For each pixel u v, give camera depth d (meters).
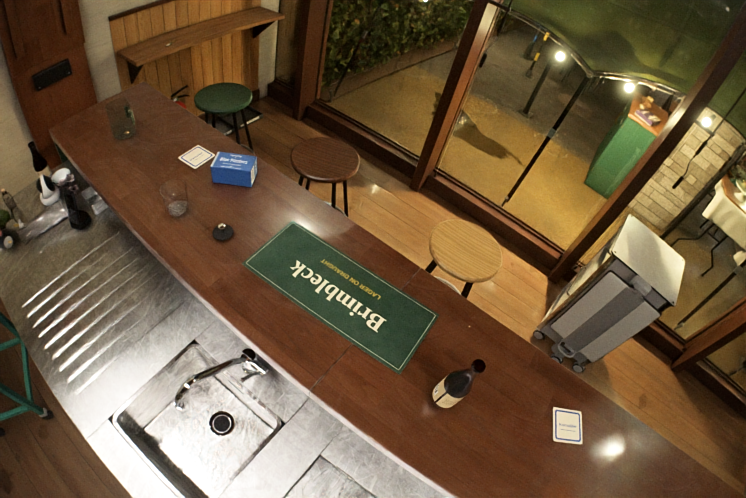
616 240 1.765
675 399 2.300
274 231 1.076
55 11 1.268
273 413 0.954
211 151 1.219
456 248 1.642
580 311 1.901
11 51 1.183
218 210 1.077
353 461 0.924
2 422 1.298
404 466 0.799
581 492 0.798
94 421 0.805
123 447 0.792
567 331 2.032
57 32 1.362
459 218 2.873
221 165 1.092
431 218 2.807
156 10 1.883
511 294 2.548
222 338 1.042
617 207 2.063
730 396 2.307
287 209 1.134
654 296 1.651
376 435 0.805
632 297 1.623
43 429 1.376
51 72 1.491
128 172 1.089
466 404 0.891
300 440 0.928
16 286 0.936
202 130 1.276
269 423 1.079
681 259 1.824
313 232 1.104
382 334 0.956
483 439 0.845
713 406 2.325
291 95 3.198
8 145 1.536
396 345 0.946
